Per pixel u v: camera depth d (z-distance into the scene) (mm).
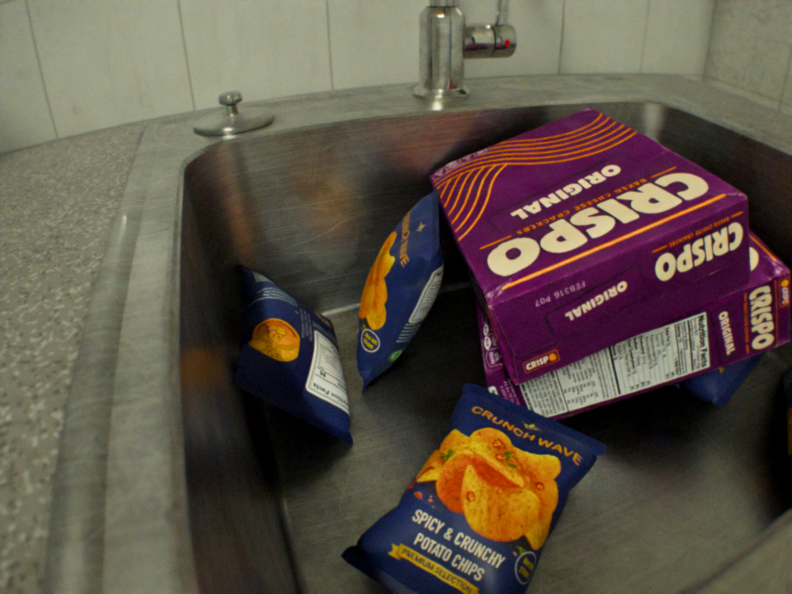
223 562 132
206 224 357
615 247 254
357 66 532
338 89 539
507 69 597
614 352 306
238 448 232
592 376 317
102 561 100
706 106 463
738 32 626
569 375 317
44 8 380
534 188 342
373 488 312
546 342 275
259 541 199
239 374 296
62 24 395
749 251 263
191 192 330
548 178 345
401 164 424
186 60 463
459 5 533
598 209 288
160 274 206
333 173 406
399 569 244
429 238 332
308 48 503
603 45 624
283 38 488
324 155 397
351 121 393
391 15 514
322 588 255
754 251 289
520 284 260
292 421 359
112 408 142
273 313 346
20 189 311
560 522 287
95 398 143
